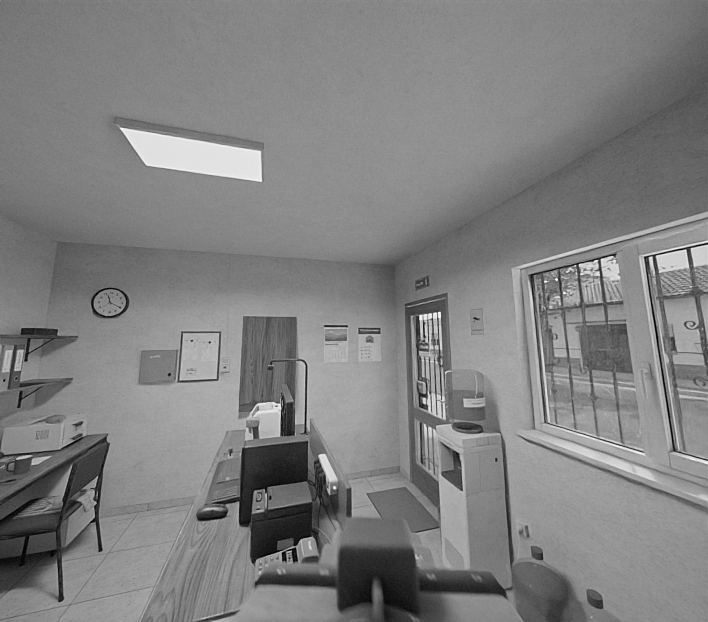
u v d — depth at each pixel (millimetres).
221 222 2395
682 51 984
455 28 906
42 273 2651
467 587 126
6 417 2333
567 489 1567
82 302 2812
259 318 3200
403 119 1281
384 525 136
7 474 1883
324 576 134
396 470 3473
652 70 1054
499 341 2062
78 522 2330
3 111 1220
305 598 117
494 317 2115
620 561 1325
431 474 2864
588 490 1466
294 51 974
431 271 2964
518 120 1292
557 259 1744
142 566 2061
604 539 1390
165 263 3067
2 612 1720
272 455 1100
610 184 1416
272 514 906
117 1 827
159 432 2847
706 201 1101
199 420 2959
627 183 1348
